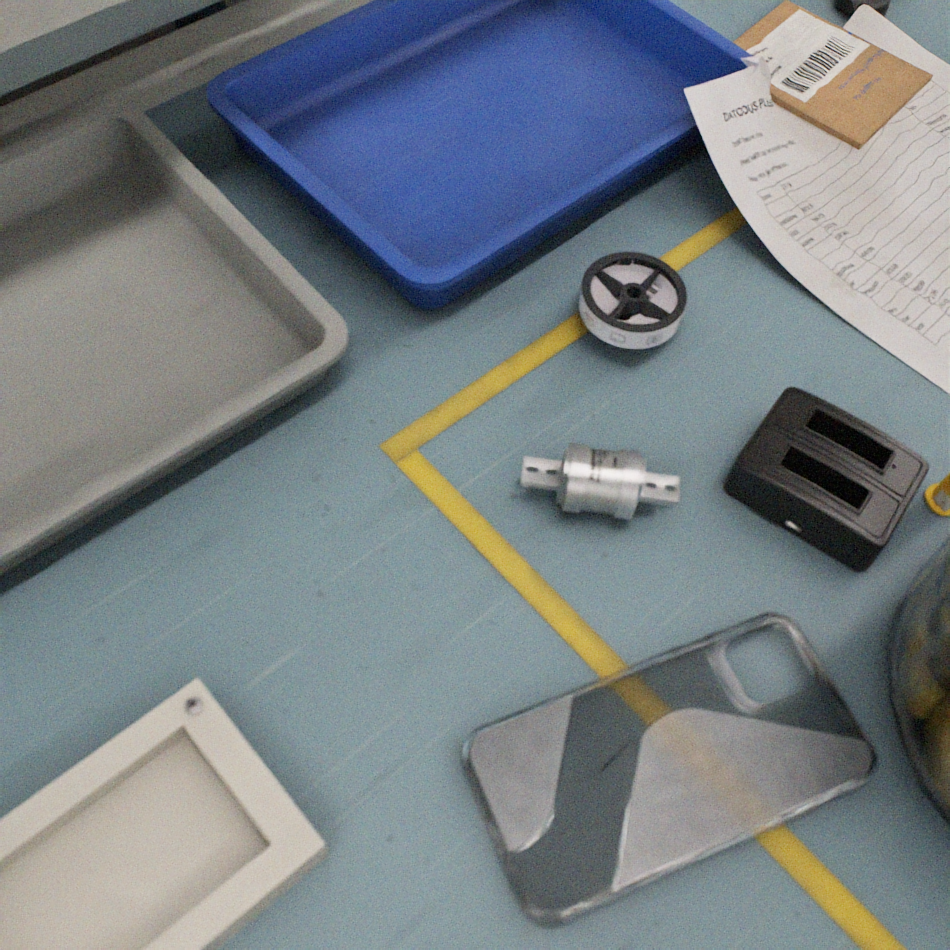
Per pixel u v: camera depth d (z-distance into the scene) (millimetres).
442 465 459
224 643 409
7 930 345
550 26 623
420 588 427
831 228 550
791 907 370
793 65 616
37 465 442
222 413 430
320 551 433
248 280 496
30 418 454
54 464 443
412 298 494
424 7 592
